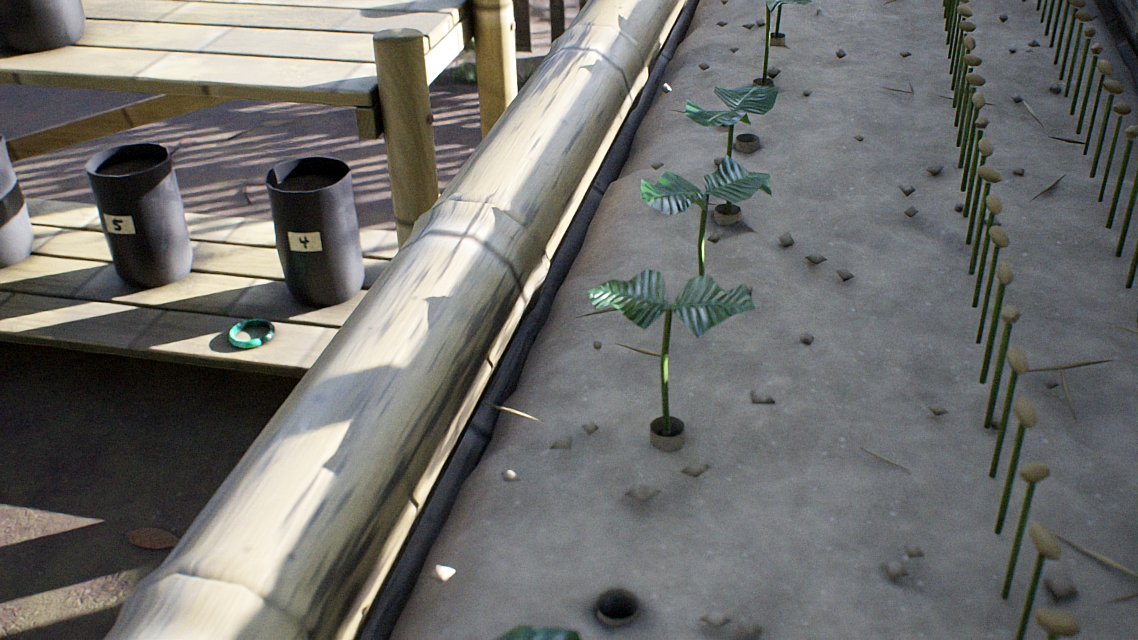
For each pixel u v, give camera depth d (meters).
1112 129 0.800
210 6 1.658
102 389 1.822
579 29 0.899
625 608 0.435
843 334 0.573
